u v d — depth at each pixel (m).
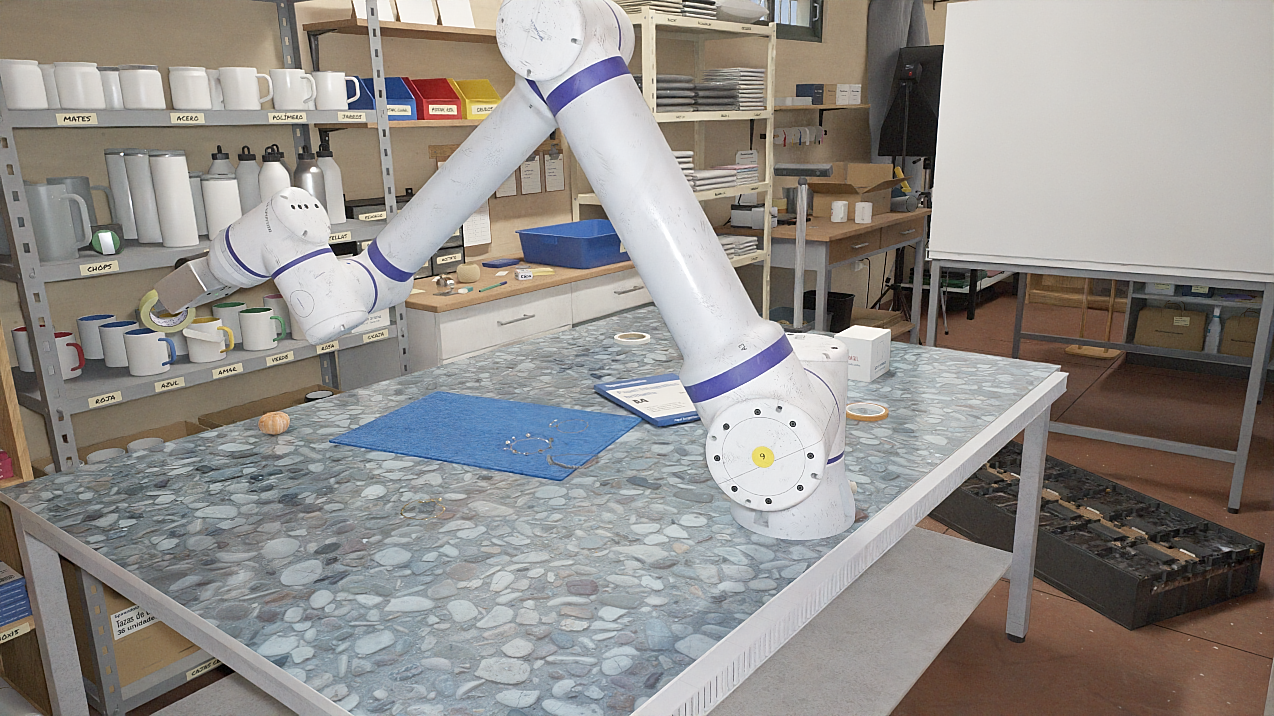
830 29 5.148
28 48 2.128
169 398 2.496
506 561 1.334
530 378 2.254
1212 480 3.496
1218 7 2.908
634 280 3.199
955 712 2.185
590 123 1.159
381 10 2.606
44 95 1.844
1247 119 2.928
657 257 1.178
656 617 1.179
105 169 2.288
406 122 2.657
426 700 1.023
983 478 3.184
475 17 3.132
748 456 1.182
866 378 2.171
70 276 1.881
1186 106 3.011
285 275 1.391
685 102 3.502
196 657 2.257
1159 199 3.112
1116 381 4.741
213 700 1.902
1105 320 6.064
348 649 1.124
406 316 2.609
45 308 1.852
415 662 1.094
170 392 2.496
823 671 1.953
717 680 1.076
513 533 1.422
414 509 1.516
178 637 2.238
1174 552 2.658
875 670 1.955
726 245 3.890
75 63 1.867
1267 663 2.371
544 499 1.545
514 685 1.046
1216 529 2.778
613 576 1.285
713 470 1.203
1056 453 3.782
